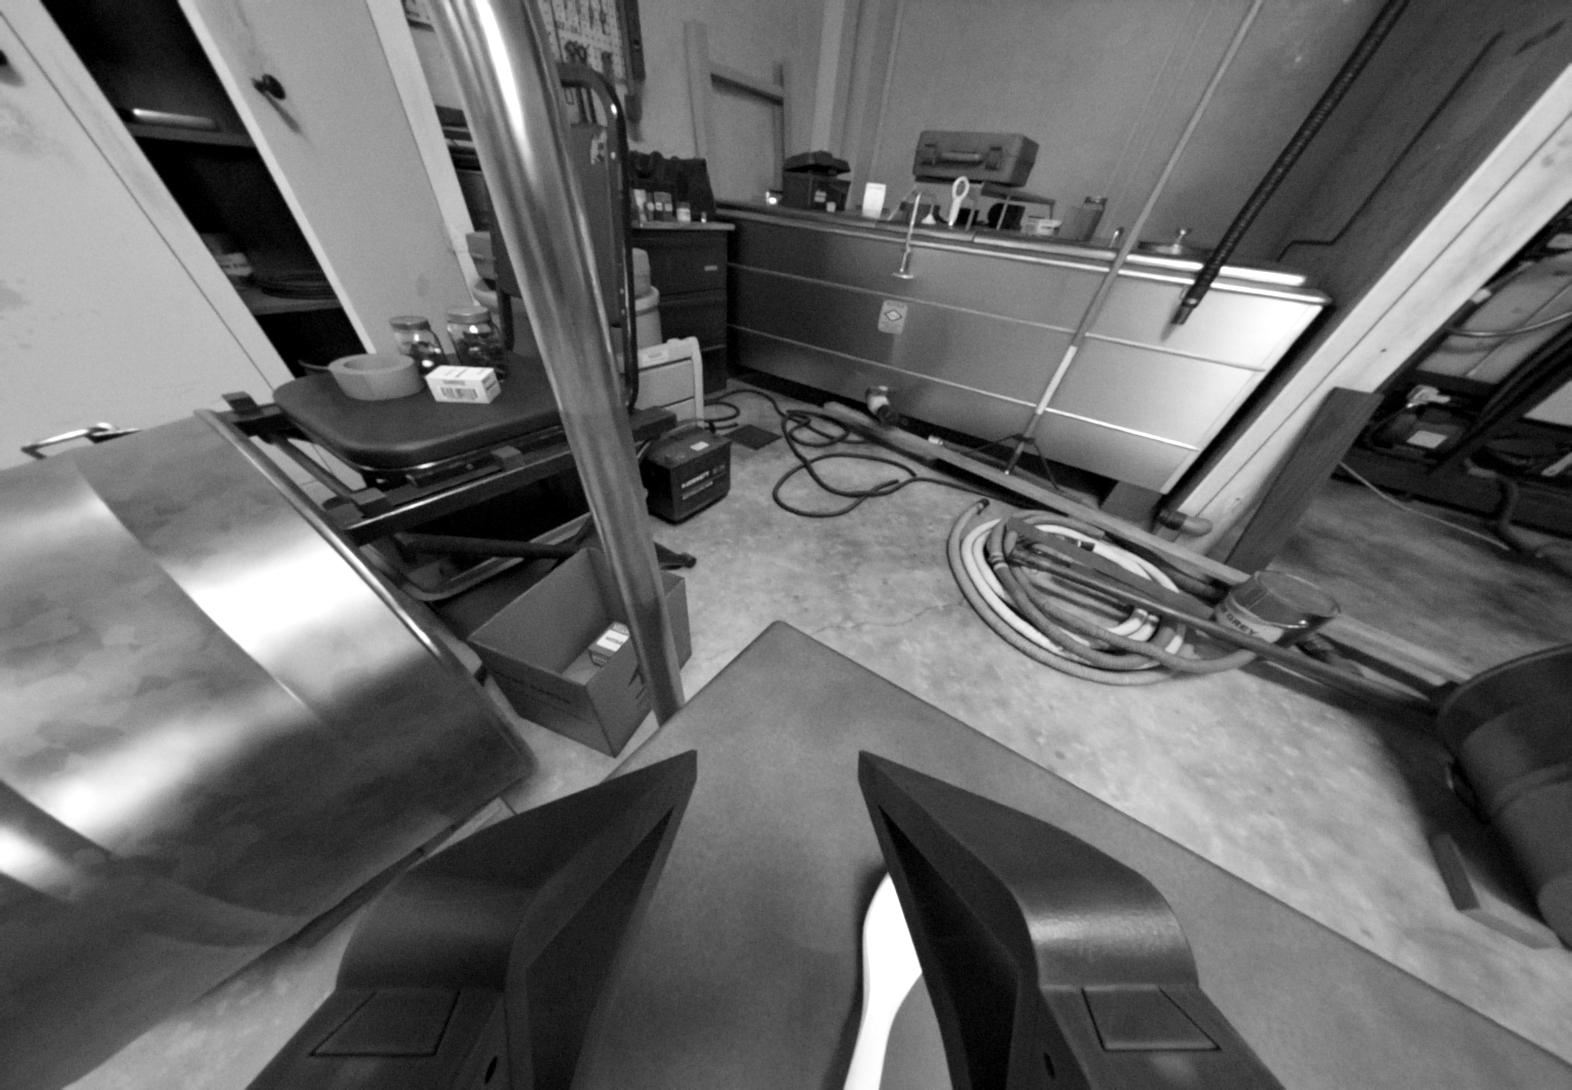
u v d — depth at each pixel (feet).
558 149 0.397
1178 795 2.799
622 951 0.273
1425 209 3.275
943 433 6.999
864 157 9.990
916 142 9.630
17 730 0.979
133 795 1.060
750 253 6.267
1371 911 2.394
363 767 1.348
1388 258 3.299
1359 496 6.498
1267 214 7.561
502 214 0.418
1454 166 3.220
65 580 1.083
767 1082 0.492
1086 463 5.323
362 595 1.329
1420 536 5.710
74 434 1.449
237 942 1.302
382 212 3.322
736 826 0.687
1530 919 2.323
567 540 3.167
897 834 0.341
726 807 0.706
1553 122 2.615
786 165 5.619
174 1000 1.282
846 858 0.666
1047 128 8.446
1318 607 3.434
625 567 0.748
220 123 3.541
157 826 1.087
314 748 1.262
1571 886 2.097
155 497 1.232
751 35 7.074
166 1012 1.304
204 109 3.460
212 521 1.238
